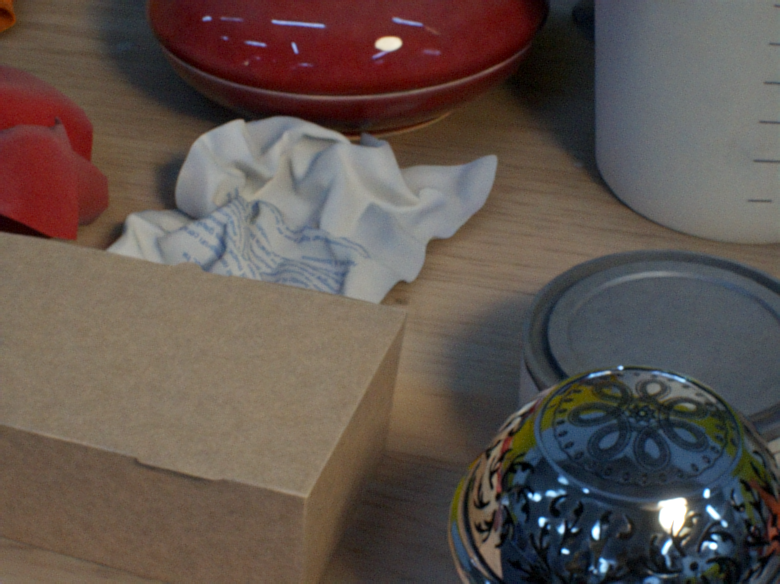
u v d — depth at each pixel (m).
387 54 0.650
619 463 0.391
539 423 0.408
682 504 0.384
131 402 0.473
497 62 0.674
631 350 0.505
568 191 0.672
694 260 0.547
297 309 0.511
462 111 0.727
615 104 0.640
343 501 0.493
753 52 0.583
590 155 0.696
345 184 0.644
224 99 0.679
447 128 0.715
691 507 0.384
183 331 0.501
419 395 0.565
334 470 0.468
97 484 0.469
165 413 0.469
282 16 0.652
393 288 0.617
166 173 0.686
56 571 0.494
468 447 0.542
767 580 0.398
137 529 0.477
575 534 0.467
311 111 0.664
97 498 0.474
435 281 0.620
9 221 0.601
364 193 0.658
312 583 0.481
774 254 0.634
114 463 0.460
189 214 0.649
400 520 0.514
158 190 0.675
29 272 0.528
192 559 0.478
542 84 0.748
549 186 0.675
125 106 0.734
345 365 0.488
